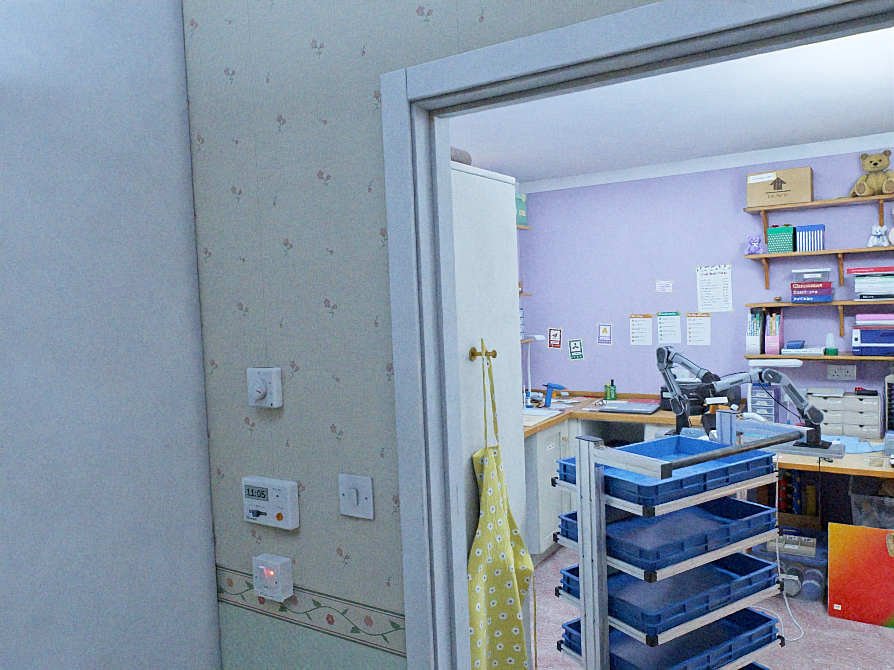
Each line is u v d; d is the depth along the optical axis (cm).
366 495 137.5
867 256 397.9
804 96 303.0
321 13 136.5
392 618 137.2
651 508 190.6
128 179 146.6
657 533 223.9
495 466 170.6
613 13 105.6
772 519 223.4
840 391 396.5
